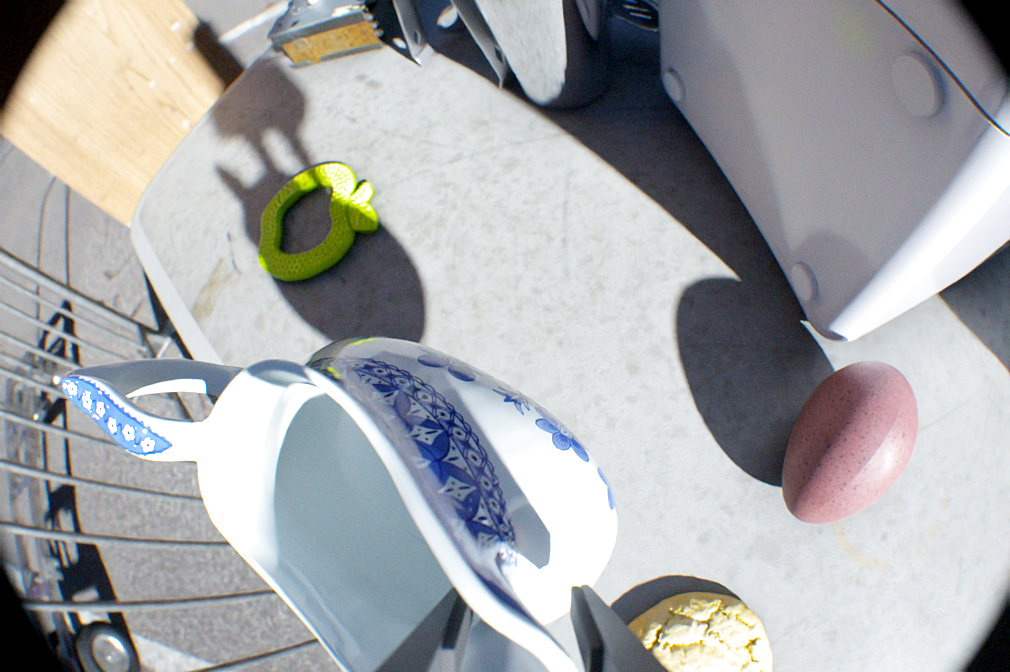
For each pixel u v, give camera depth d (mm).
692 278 253
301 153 350
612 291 260
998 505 166
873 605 177
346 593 113
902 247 126
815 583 191
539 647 64
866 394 163
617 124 293
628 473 231
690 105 248
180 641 1008
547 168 293
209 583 1044
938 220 104
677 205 267
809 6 111
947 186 92
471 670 82
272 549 113
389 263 297
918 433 197
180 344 1300
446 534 77
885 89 99
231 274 329
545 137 301
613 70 308
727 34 171
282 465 148
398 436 97
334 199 314
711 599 195
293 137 360
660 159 278
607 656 60
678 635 187
